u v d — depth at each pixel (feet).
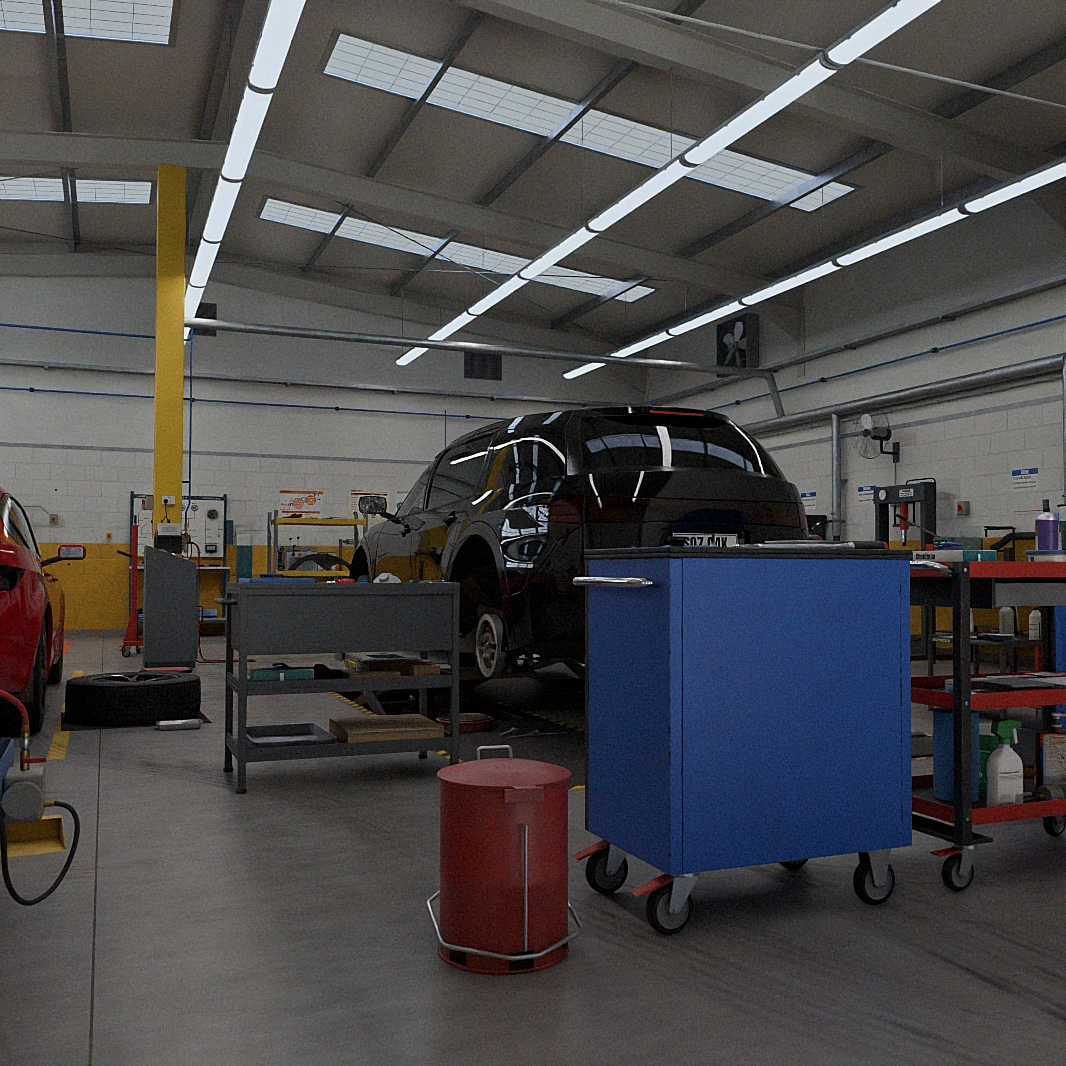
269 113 32.338
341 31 27.128
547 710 21.370
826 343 40.563
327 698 23.249
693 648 8.145
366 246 43.801
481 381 50.909
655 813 8.232
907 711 8.930
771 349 43.923
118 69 29.052
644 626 8.443
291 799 13.021
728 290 40.508
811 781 8.535
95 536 44.122
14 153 31.286
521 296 46.218
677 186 34.758
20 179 36.546
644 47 24.397
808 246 38.937
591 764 9.322
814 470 41.140
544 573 16.608
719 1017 6.703
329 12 26.364
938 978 7.356
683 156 23.570
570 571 16.534
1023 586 9.771
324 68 29.144
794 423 41.591
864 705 8.759
